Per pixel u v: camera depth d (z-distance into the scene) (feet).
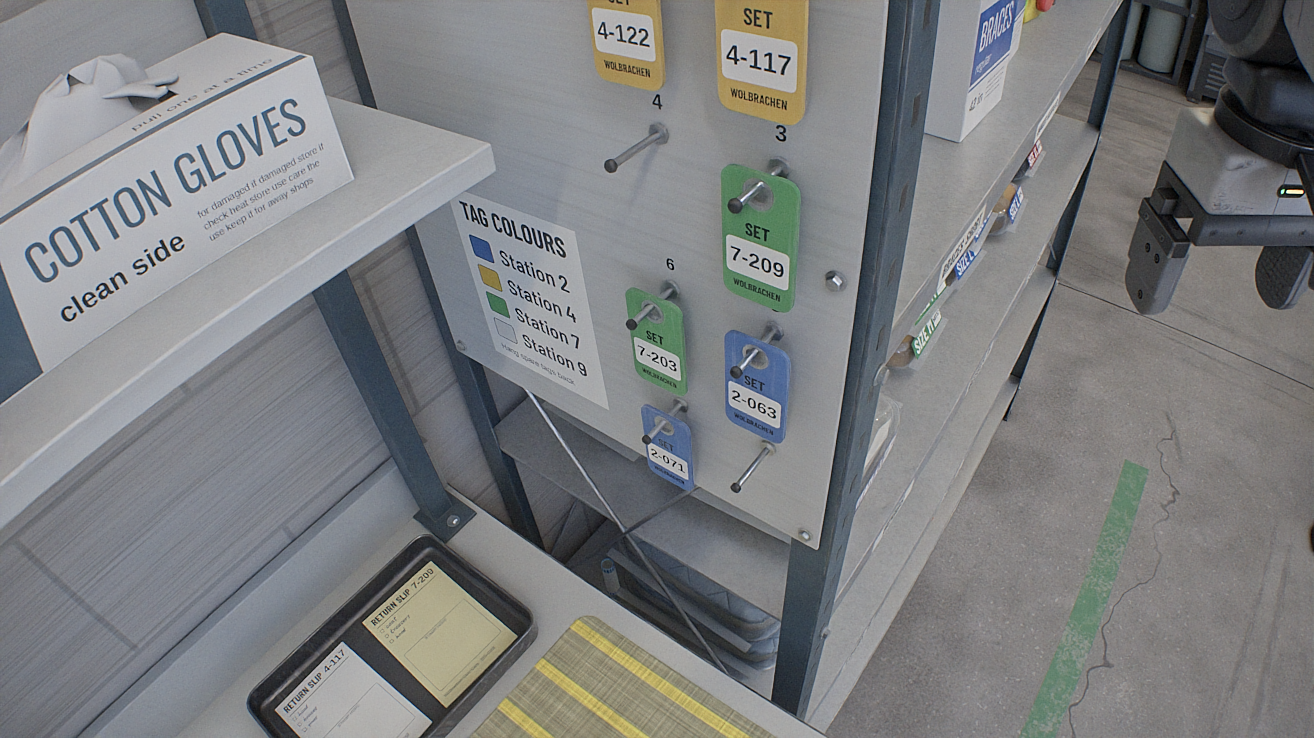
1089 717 4.661
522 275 2.017
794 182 1.257
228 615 2.290
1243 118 0.949
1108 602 5.291
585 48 1.364
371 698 2.335
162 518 2.039
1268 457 6.040
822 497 1.766
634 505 2.796
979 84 2.075
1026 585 5.507
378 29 1.740
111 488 1.862
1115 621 5.165
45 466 0.821
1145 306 1.220
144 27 1.414
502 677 2.396
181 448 2.022
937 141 2.148
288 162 1.113
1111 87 4.421
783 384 1.485
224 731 2.263
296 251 1.077
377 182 1.208
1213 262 8.222
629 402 2.071
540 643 2.480
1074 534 5.780
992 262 3.689
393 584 2.669
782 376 1.472
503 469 3.155
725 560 2.592
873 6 0.973
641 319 1.574
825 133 1.157
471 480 3.239
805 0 0.955
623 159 1.313
